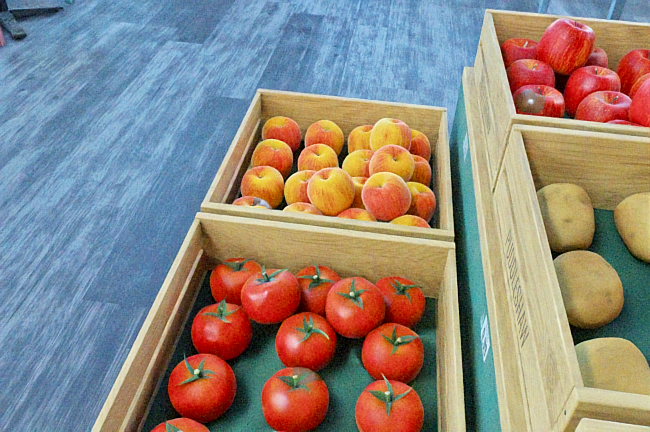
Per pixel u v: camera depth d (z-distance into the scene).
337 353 0.751
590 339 0.551
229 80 2.699
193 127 2.362
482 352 0.620
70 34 3.025
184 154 2.208
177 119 2.406
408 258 0.797
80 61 2.785
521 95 0.800
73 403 1.374
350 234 0.788
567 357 0.416
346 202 0.880
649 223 0.621
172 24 3.189
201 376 0.656
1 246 1.776
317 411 0.637
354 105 1.088
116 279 1.690
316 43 3.074
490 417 0.553
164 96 2.553
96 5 3.358
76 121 2.359
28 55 2.811
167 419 0.669
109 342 1.515
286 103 1.104
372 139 1.009
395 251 0.793
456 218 0.918
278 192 0.944
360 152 1.003
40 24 3.109
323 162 0.988
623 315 0.576
